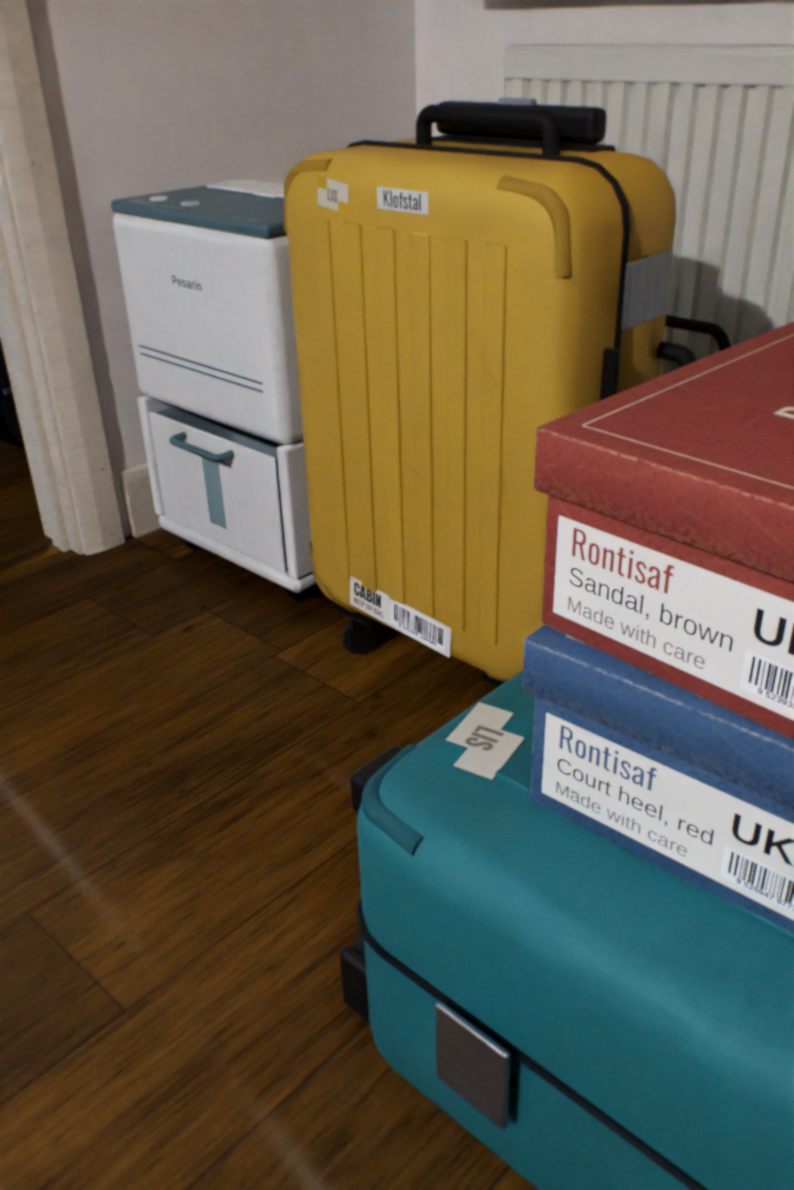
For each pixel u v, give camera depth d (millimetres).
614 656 549
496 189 823
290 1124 722
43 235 1281
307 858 949
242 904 902
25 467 1794
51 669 1235
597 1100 567
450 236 866
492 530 964
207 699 1173
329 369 1031
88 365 1387
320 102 1549
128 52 1302
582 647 559
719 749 507
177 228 1188
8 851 966
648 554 505
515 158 882
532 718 699
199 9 1354
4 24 1166
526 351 859
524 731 686
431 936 621
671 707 517
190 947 861
